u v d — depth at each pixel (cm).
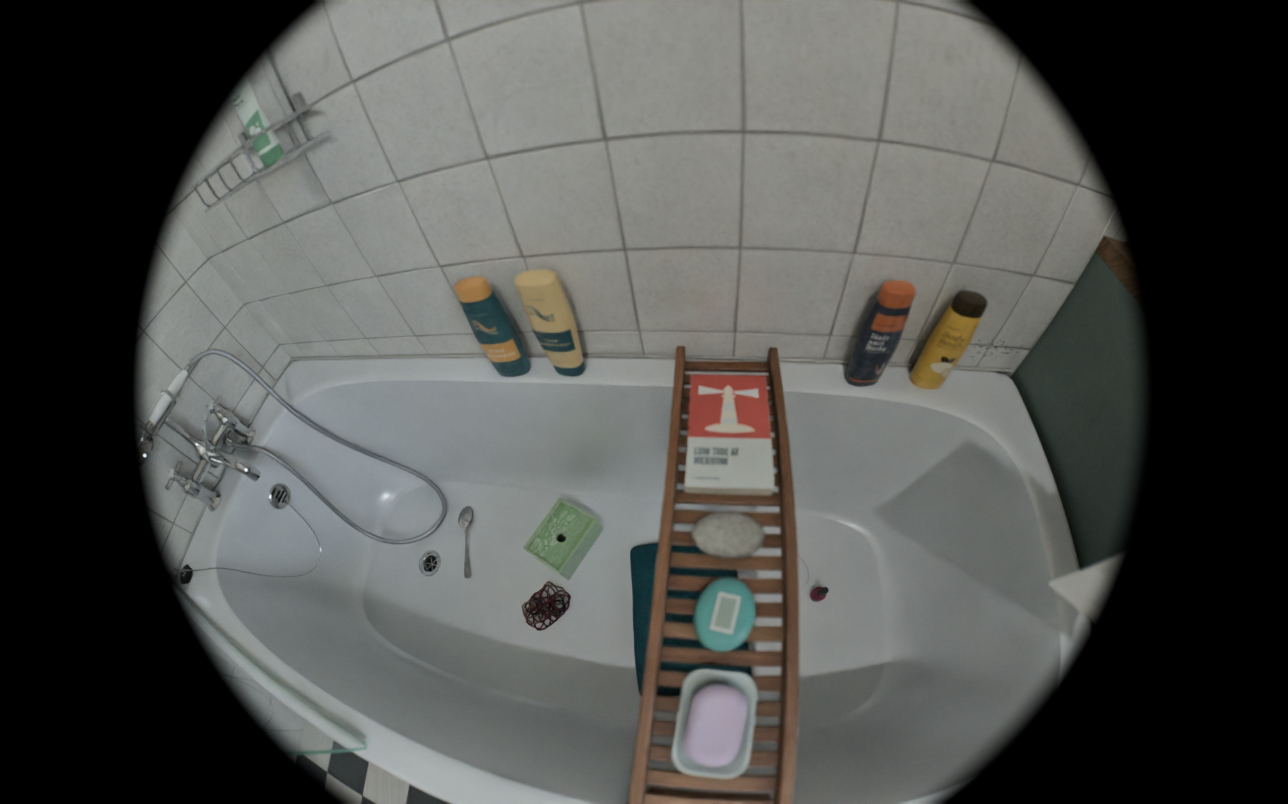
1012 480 45.8
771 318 56.9
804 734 56.4
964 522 56.3
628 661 72.0
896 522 75.3
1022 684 31.3
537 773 34.6
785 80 31.1
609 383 65.3
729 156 38.9
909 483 67.9
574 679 70.4
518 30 29.4
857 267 47.2
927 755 33.3
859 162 36.2
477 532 93.9
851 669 63.9
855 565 77.4
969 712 37.1
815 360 61.6
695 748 28.9
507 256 53.9
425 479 100.6
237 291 65.2
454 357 73.8
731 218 45.1
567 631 77.1
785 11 25.5
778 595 76.6
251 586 55.1
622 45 30.5
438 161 42.1
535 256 53.7
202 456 54.8
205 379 59.6
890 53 26.1
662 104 35.2
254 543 61.4
